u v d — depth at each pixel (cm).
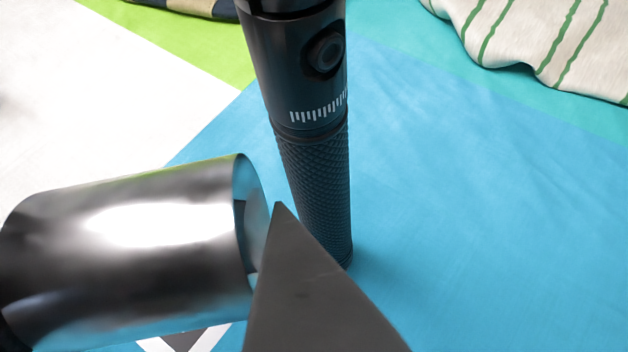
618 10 32.8
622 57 30.9
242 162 8.9
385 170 28.1
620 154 27.7
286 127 11.9
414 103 30.9
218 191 7.4
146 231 7.2
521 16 32.3
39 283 7.1
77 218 7.4
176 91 32.9
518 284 23.7
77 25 37.9
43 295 7.1
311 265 6.2
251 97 32.2
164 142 30.4
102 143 30.7
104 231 7.2
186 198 7.4
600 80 29.6
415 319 23.0
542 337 22.2
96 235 7.2
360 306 5.0
